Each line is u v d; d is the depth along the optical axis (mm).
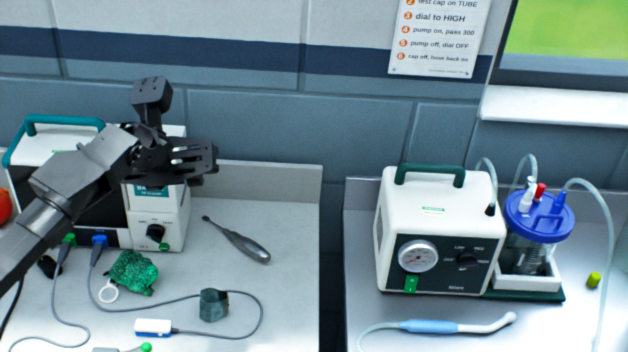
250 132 1311
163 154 798
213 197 1392
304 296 1208
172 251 1259
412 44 1167
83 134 1179
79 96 1258
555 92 1334
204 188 1375
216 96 1255
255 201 1395
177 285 1209
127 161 744
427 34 1154
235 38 1171
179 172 866
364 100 1257
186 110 1280
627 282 1285
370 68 1208
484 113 1259
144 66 1211
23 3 1131
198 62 1205
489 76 1216
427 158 1349
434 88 1236
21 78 1236
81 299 1171
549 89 1342
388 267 1170
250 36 1168
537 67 1332
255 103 1265
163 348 1104
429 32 1151
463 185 1195
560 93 1332
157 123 841
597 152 1334
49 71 1221
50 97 1260
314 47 1180
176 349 1104
